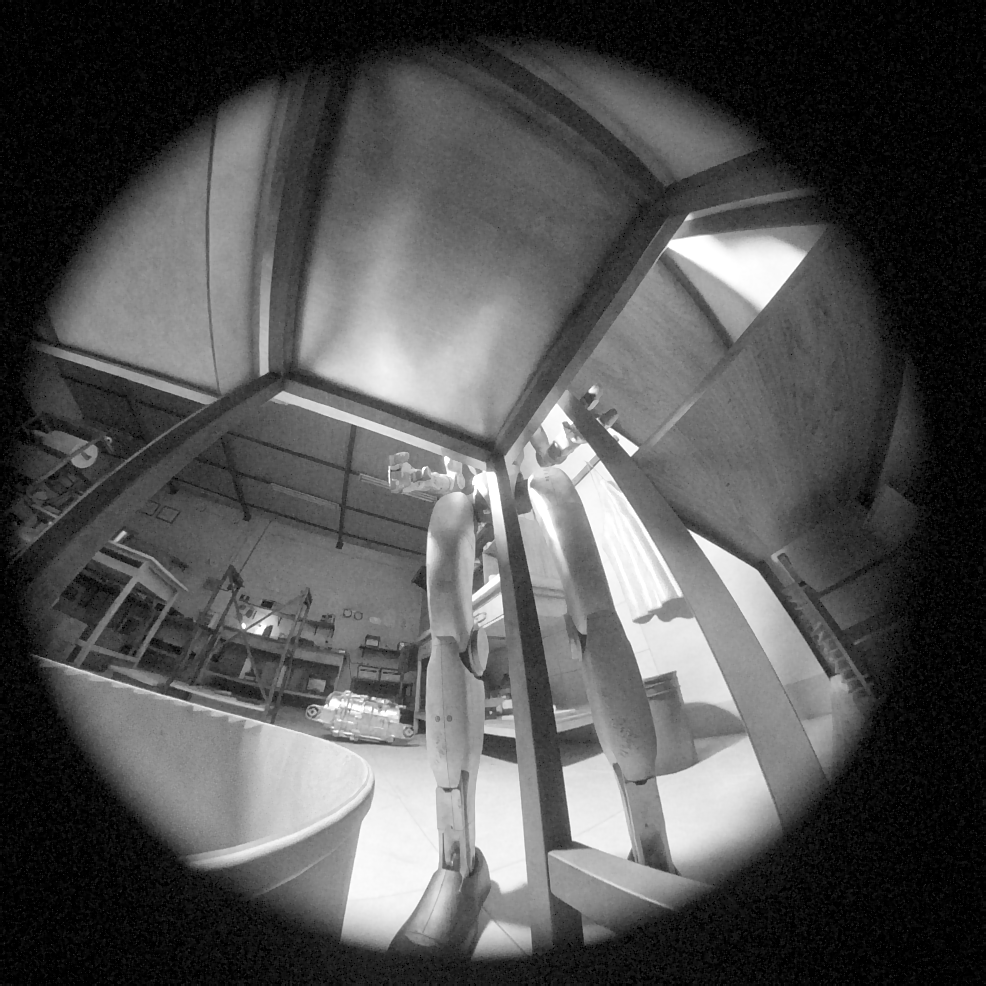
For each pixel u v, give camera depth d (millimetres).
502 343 349
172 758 73
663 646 796
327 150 154
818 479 289
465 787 218
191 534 3149
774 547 489
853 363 139
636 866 64
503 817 332
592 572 323
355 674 3176
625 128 136
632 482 260
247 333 362
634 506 249
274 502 3790
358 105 123
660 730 442
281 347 302
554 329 332
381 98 121
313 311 295
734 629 125
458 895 117
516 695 196
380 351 350
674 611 812
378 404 403
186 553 2934
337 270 260
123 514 128
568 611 341
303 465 3250
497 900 130
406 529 4376
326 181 179
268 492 3611
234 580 1339
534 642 225
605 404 611
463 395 412
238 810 71
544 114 129
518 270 274
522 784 142
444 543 438
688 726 443
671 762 383
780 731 74
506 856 210
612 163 156
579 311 299
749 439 234
